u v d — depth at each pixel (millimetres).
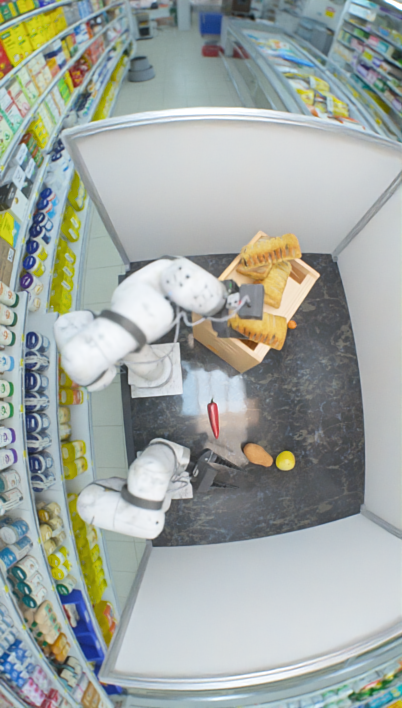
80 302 1921
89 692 605
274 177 599
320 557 651
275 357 964
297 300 709
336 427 925
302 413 934
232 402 942
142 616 467
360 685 876
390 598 352
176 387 933
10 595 571
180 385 934
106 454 1772
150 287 460
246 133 452
